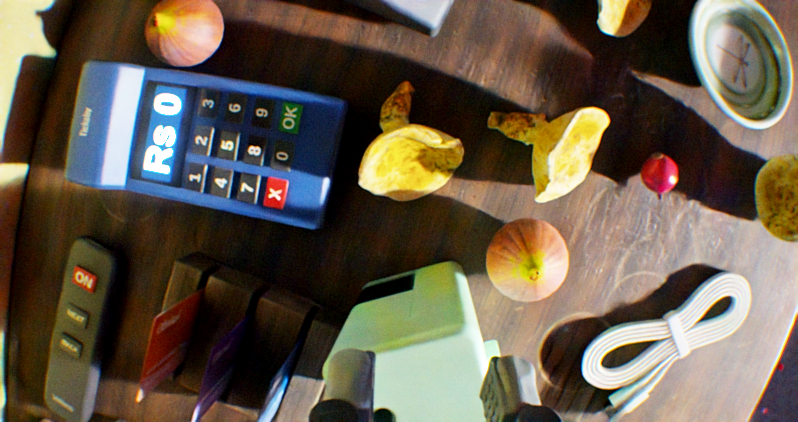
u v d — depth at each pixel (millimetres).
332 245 336
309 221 309
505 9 296
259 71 320
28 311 375
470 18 300
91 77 282
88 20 325
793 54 269
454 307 229
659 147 300
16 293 374
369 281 337
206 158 304
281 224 337
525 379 144
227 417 368
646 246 313
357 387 139
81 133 289
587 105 302
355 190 328
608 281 320
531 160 312
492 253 294
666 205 306
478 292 331
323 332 313
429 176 312
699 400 326
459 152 292
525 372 146
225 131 298
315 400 322
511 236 287
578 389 335
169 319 279
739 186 296
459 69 307
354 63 313
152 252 351
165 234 347
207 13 285
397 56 310
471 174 318
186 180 304
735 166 294
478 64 305
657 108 296
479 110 310
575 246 318
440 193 322
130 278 357
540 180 283
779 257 300
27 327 378
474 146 315
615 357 328
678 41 285
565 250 290
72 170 294
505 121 294
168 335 286
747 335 313
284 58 317
